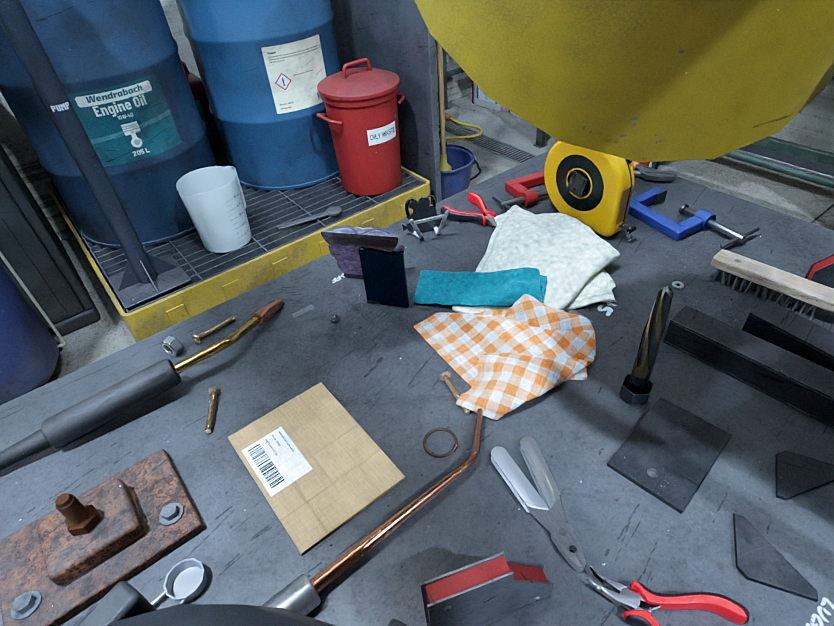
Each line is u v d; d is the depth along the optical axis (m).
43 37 1.546
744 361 0.624
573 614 0.461
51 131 1.724
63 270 1.978
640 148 0.291
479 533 0.520
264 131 2.122
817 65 0.277
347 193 2.255
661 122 0.277
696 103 0.271
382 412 0.639
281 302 0.791
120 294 1.776
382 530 0.507
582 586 0.478
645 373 0.596
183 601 0.481
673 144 0.291
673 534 0.508
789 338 0.645
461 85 3.782
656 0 0.232
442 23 0.286
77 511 0.498
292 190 2.290
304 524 0.533
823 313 0.721
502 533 0.518
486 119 3.499
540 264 0.784
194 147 1.977
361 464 0.580
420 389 0.662
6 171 1.731
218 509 0.557
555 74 0.269
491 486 0.557
